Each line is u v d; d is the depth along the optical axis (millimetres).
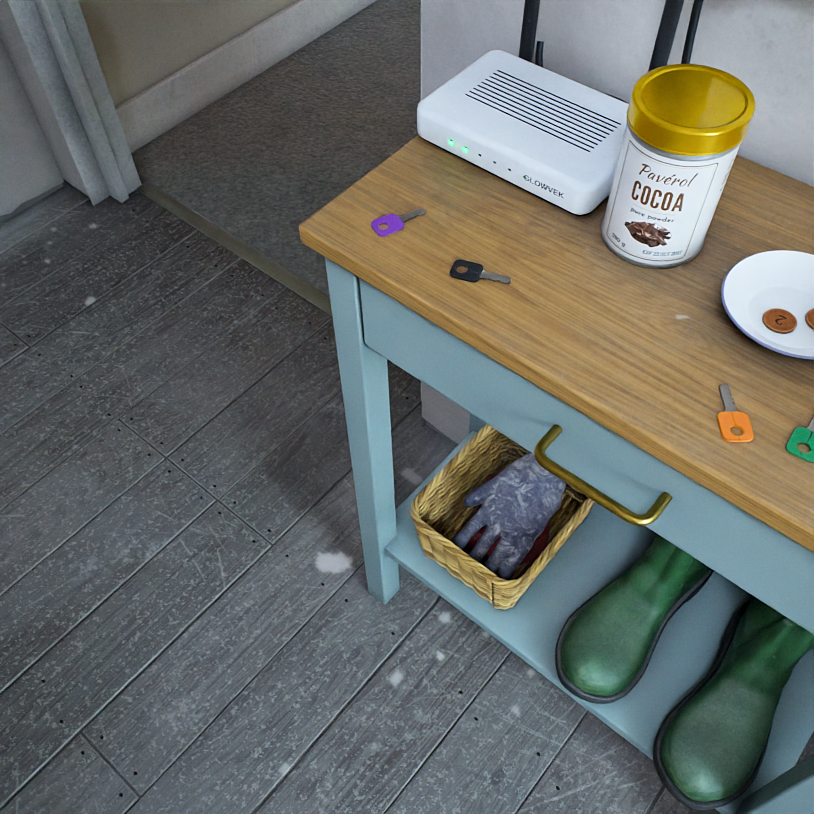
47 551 1421
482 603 1142
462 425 1442
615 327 637
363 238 700
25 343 1701
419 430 1554
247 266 1816
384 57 2274
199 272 1807
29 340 1702
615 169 656
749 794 998
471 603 1143
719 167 598
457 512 1219
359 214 718
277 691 1275
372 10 2414
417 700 1263
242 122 2116
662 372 610
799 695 1064
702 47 721
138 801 1190
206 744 1232
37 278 1805
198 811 1180
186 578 1387
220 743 1232
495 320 643
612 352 622
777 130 725
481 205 721
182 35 2002
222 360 1662
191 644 1322
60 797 1195
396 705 1259
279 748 1227
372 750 1222
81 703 1271
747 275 642
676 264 670
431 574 1169
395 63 2256
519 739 1228
